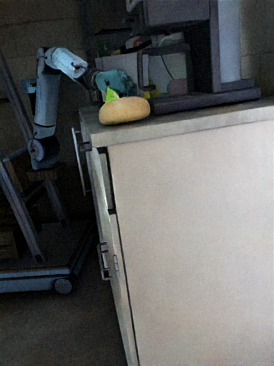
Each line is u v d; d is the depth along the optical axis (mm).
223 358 943
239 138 771
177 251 823
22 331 1481
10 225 1792
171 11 769
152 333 875
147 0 753
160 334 881
